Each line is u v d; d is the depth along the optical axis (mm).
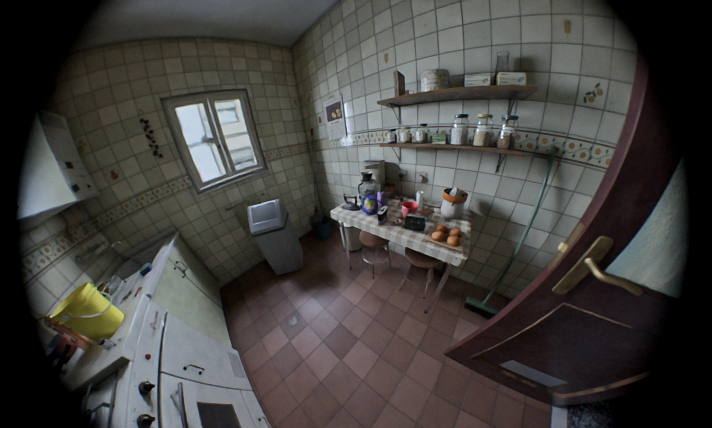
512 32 269
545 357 246
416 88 742
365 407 524
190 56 558
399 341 844
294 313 1110
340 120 1260
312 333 955
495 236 825
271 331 962
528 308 269
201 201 1054
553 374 218
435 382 576
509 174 625
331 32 806
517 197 637
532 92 311
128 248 591
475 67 478
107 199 424
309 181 1993
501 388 420
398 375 657
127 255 578
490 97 498
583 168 320
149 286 377
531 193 569
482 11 284
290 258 1443
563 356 192
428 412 448
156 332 288
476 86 437
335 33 796
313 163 1750
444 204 835
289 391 601
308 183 1990
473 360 526
